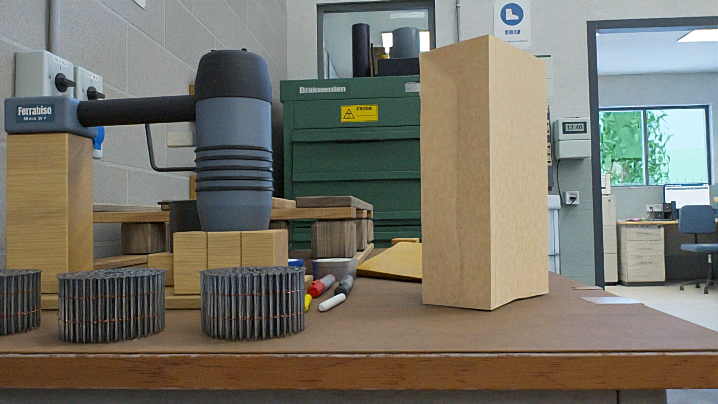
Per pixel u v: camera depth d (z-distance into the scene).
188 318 0.584
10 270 0.559
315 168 3.083
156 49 1.728
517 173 0.648
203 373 0.434
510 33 3.704
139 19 1.616
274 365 0.431
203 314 0.514
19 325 0.515
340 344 0.451
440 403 0.470
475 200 0.604
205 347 0.449
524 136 0.661
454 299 0.620
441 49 0.636
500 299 0.613
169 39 1.829
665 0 3.646
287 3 3.815
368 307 0.634
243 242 0.648
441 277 0.633
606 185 6.570
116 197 1.464
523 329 0.495
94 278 0.471
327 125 3.098
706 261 7.032
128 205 1.221
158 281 0.510
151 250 1.381
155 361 0.437
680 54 6.262
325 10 3.821
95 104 0.701
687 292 5.860
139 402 0.488
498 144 0.609
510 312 0.583
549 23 3.692
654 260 6.362
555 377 0.416
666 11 3.644
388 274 0.905
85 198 0.725
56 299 0.651
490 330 0.494
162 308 0.516
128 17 1.549
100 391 0.490
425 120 0.652
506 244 0.627
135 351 0.440
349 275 0.828
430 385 0.422
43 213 0.686
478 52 0.607
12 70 1.073
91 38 1.358
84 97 1.209
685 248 6.021
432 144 0.647
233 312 0.471
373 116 3.082
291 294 0.503
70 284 0.473
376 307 0.633
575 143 3.529
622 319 0.531
